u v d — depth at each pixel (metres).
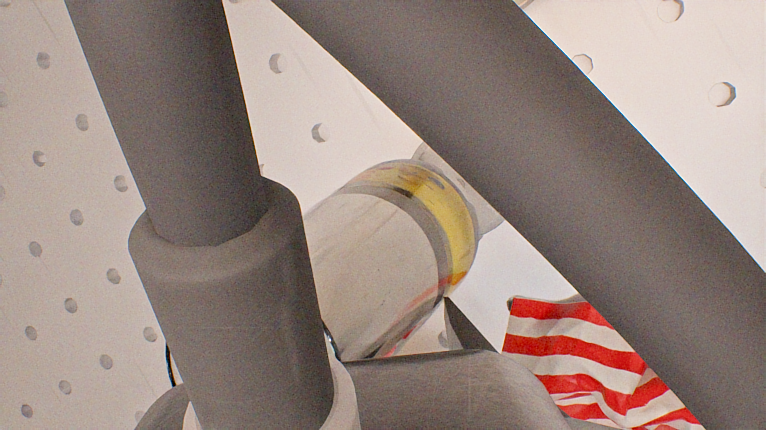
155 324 0.458
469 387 0.059
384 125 0.377
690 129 0.328
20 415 0.518
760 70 0.314
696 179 0.332
